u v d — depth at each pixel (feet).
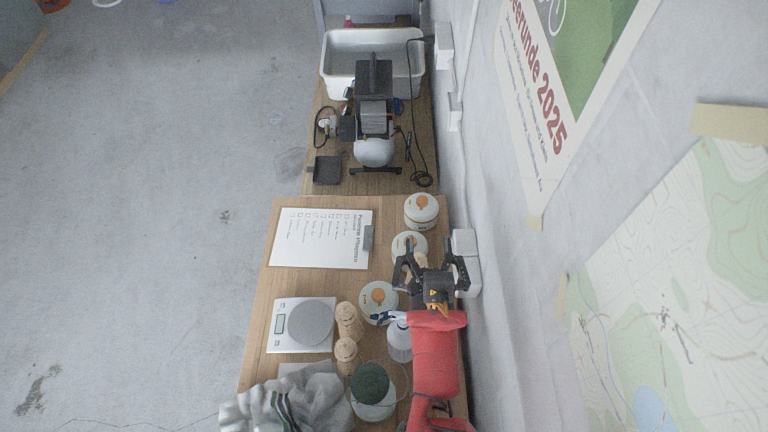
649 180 1.057
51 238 7.236
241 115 8.833
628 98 1.146
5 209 7.588
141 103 9.079
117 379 5.934
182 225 7.332
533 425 1.947
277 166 8.041
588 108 1.350
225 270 6.832
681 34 0.944
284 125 8.650
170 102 9.086
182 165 8.094
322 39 6.960
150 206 7.570
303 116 8.788
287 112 8.862
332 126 5.901
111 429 5.590
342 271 3.969
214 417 5.634
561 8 1.563
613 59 1.201
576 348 1.459
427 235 4.171
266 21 10.705
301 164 8.058
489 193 2.761
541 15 1.768
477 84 3.127
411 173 5.538
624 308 1.155
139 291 6.660
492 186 2.677
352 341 3.058
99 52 10.074
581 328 1.417
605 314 1.257
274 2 11.176
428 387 1.916
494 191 2.624
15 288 6.737
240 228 7.275
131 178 7.936
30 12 9.781
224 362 6.024
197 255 6.996
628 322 1.137
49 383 5.931
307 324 3.587
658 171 1.022
